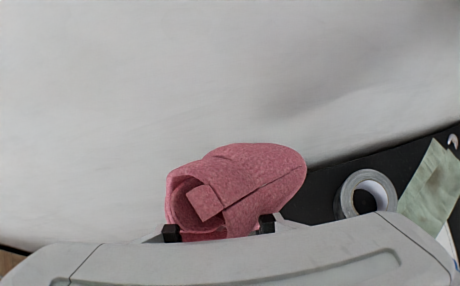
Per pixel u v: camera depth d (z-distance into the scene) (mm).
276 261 94
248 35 212
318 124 383
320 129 400
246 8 186
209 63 232
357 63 271
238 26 201
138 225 680
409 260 73
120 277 86
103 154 323
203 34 201
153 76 229
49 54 166
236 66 243
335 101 336
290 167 182
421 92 363
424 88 353
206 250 108
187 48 210
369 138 486
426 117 469
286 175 179
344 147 494
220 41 212
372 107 373
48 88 196
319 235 110
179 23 185
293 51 239
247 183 159
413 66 292
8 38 132
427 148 512
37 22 135
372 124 430
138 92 242
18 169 295
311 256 93
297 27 212
